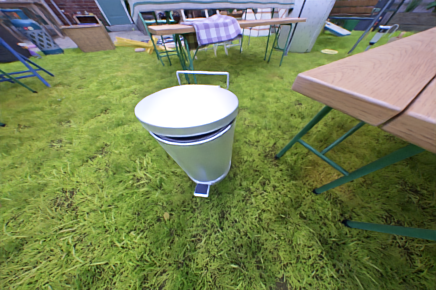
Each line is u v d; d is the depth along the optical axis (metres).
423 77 0.163
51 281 0.333
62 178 0.537
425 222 0.404
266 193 0.461
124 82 1.231
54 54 2.058
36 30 1.839
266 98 0.969
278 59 1.719
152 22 1.276
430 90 0.137
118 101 0.992
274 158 0.593
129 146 0.661
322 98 0.165
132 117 0.816
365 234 0.382
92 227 0.401
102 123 0.782
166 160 0.562
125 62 1.696
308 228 0.390
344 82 0.155
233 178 0.525
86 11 4.154
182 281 0.324
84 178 0.533
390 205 0.445
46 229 0.391
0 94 1.077
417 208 0.442
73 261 0.355
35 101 0.993
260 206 0.450
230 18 0.831
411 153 0.223
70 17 4.099
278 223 0.406
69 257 0.359
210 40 0.793
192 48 1.029
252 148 0.623
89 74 1.383
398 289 0.308
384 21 3.777
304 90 0.181
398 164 0.566
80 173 0.542
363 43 2.445
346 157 0.585
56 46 2.051
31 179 0.530
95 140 0.673
